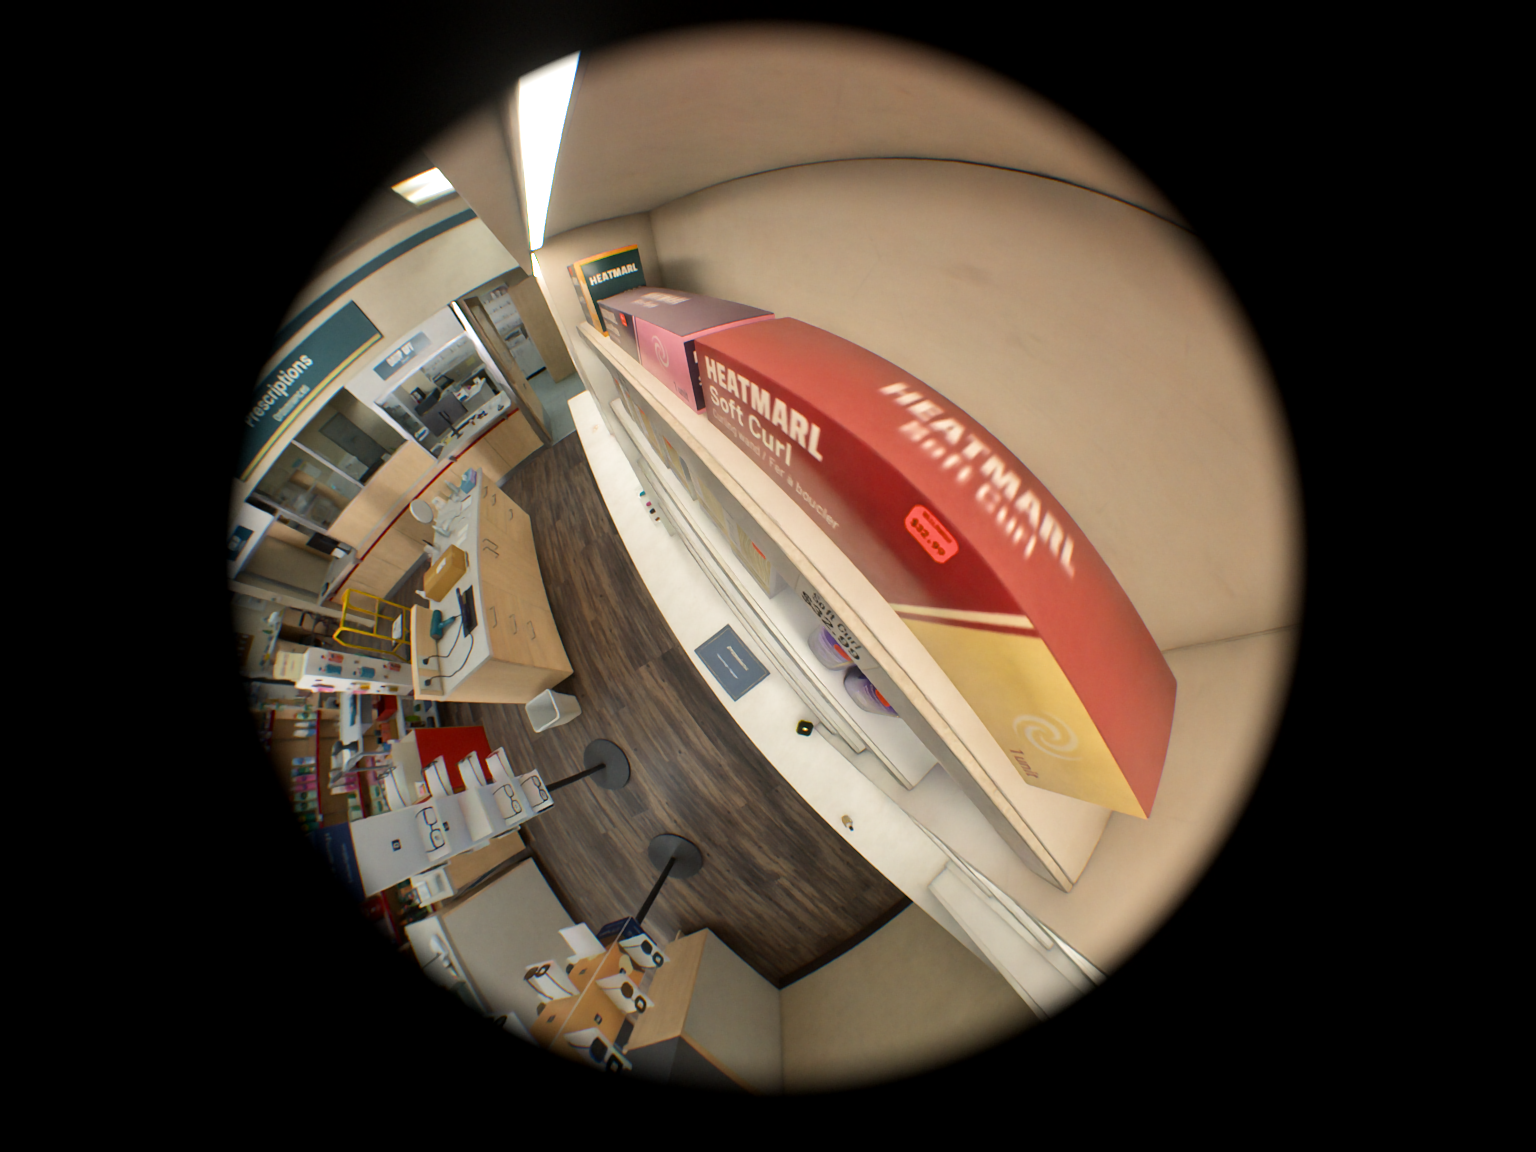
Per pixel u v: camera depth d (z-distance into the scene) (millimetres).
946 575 78
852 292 181
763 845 1216
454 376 2890
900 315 166
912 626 112
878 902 932
